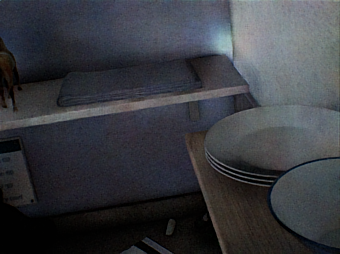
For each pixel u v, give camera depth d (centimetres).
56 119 111.2
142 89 113.9
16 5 125.7
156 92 114.3
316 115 67.1
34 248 108.3
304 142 62.5
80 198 149.8
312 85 80.3
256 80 116.2
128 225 153.6
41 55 131.4
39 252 108.1
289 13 85.9
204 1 131.1
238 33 127.0
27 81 133.7
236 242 48.9
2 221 97.0
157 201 151.3
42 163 143.8
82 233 152.5
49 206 149.6
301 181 48.5
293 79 89.4
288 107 69.6
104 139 143.2
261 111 69.8
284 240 48.4
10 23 127.2
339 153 58.2
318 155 59.1
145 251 141.1
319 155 59.1
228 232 50.5
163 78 117.4
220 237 50.3
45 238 106.9
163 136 145.1
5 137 139.2
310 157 58.9
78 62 133.4
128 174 148.6
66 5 127.2
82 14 128.5
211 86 115.2
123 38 132.3
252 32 112.9
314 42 76.6
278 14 92.1
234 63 137.6
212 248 139.0
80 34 130.5
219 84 115.8
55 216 150.0
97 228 152.4
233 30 132.3
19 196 146.5
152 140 145.2
